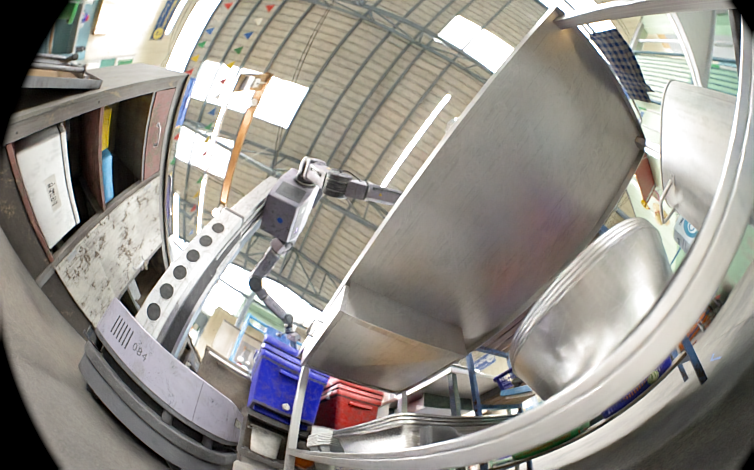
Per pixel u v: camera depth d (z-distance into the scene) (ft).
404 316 2.644
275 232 3.503
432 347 2.531
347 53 11.321
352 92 13.307
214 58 7.994
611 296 0.545
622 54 0.694
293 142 14.681
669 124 0.317
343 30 10.061
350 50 11.251
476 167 1.937
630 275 0.511
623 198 9.714
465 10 9.342
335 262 20.191
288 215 3.349
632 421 1.059
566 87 1.401
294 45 9.918
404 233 2.288
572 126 1.620
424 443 0.626
